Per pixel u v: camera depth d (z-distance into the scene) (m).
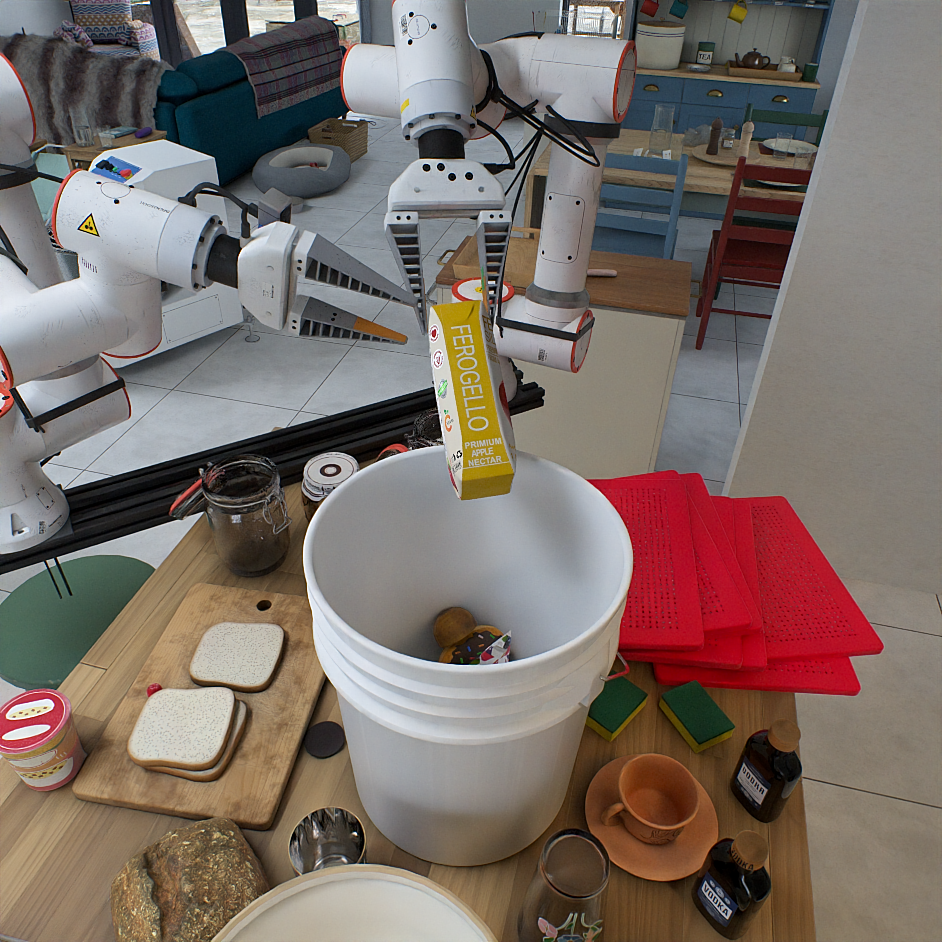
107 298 0.773
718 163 3.528
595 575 0.793
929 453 2.156
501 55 1.138
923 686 2.142
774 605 1.114
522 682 0.617
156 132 4.734
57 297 0.753
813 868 1.728
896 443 2.164
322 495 1.172
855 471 2.249
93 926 0.767
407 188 0.767
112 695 0.989
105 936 0.760
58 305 0.749
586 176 1.227
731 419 3.223
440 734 0.643
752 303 4.157
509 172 5.982
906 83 1.659
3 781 0.889
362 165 6.037
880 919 1.641
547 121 1.218
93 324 0.769
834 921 1.637
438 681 0.608
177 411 3.165
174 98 4.930
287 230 0.724
